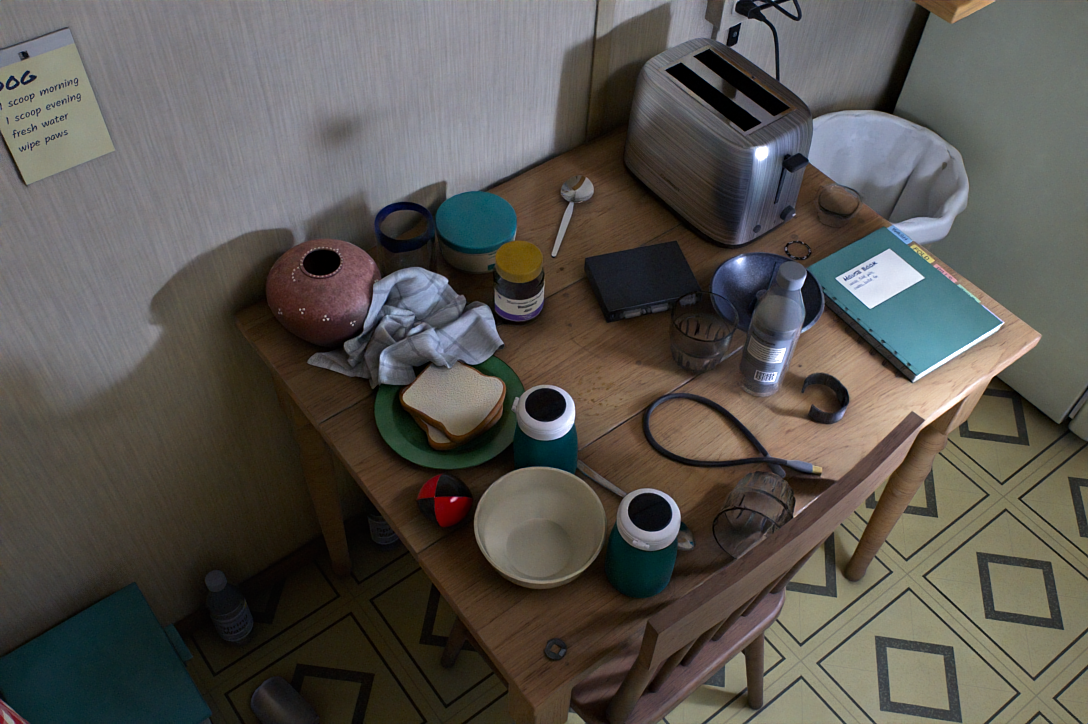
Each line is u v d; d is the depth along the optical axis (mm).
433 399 1373
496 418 1378
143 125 1225
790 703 1952
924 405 1437
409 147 1515
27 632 1700
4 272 1240
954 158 2091
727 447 1385
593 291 1546
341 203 1504
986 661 2015
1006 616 2072
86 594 1730
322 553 2099
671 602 1249
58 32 1092
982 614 2073
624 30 1643
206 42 1206
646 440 1388
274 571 2031
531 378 1444
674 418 1411
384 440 1354
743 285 1534
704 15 1744
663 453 1371
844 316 1518
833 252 1609
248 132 1323
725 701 1950
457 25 1422
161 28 1161
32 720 1583
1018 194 2114
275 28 1250
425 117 1496
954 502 2226
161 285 1398
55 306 1316
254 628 2008
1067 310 2151
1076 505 2231
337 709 1919
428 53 1422
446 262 1572
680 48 1594
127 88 1183
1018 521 2203
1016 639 2044
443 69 1458
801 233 1632
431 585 2071
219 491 1769
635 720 1466
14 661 1636
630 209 1654
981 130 2113
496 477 1346
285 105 1331
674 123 1537
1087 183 1983
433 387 1385
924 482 2253
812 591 2090
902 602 2082
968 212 2233
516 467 1332
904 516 2201
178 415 1584
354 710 1918
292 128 1362
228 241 1419
